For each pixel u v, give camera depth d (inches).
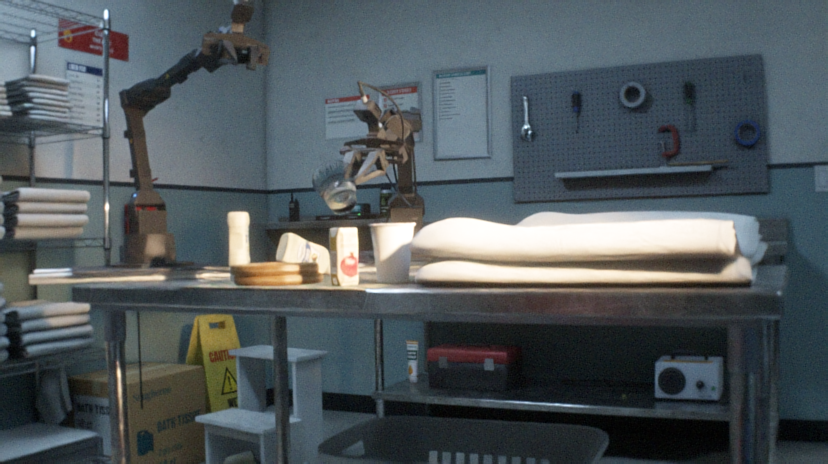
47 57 130.53
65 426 131.88
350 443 71.63
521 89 158.11
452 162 165.59
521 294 50.16
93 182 139.44
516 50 159.49
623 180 149.49
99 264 140.24
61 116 114.02
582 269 51.46
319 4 179.49
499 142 161.16
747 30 140.24
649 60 148.10
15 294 124.08
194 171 163.49
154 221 79.65
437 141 166.82
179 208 159.24
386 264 60.91
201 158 165.49
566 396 136.31
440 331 166.83
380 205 167.70
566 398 134.67
